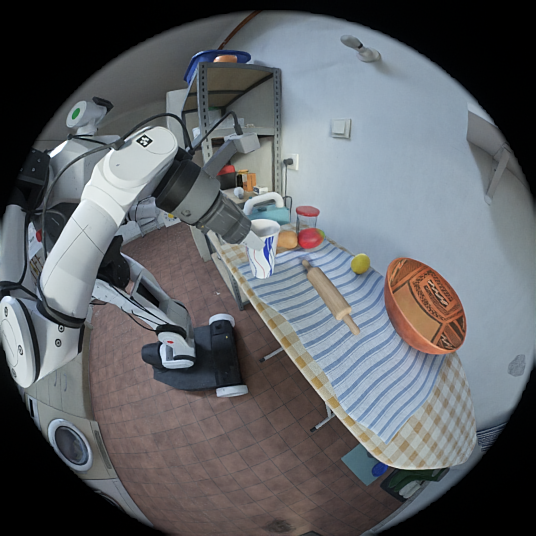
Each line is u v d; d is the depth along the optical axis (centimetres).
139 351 104.0
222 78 30.9
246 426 73.7
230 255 49.0
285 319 33.2
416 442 10.0
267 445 64.1
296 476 45.5
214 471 46.0
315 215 48.4
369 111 23.0
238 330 124.7
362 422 17.1
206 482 37.3
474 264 18.5
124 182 8.6
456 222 20.7
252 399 87.4
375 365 24.4
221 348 95.0
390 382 21.3
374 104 19.6
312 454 57.3
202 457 53.0
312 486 37.5
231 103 68.7
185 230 253.2
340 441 61.4
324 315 33.4
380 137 27.3
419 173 24.3
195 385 78.3
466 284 22.4
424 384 18.6
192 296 149.4
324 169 53.4
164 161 11.9
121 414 58.8
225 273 156.8
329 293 32.7
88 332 100.9
